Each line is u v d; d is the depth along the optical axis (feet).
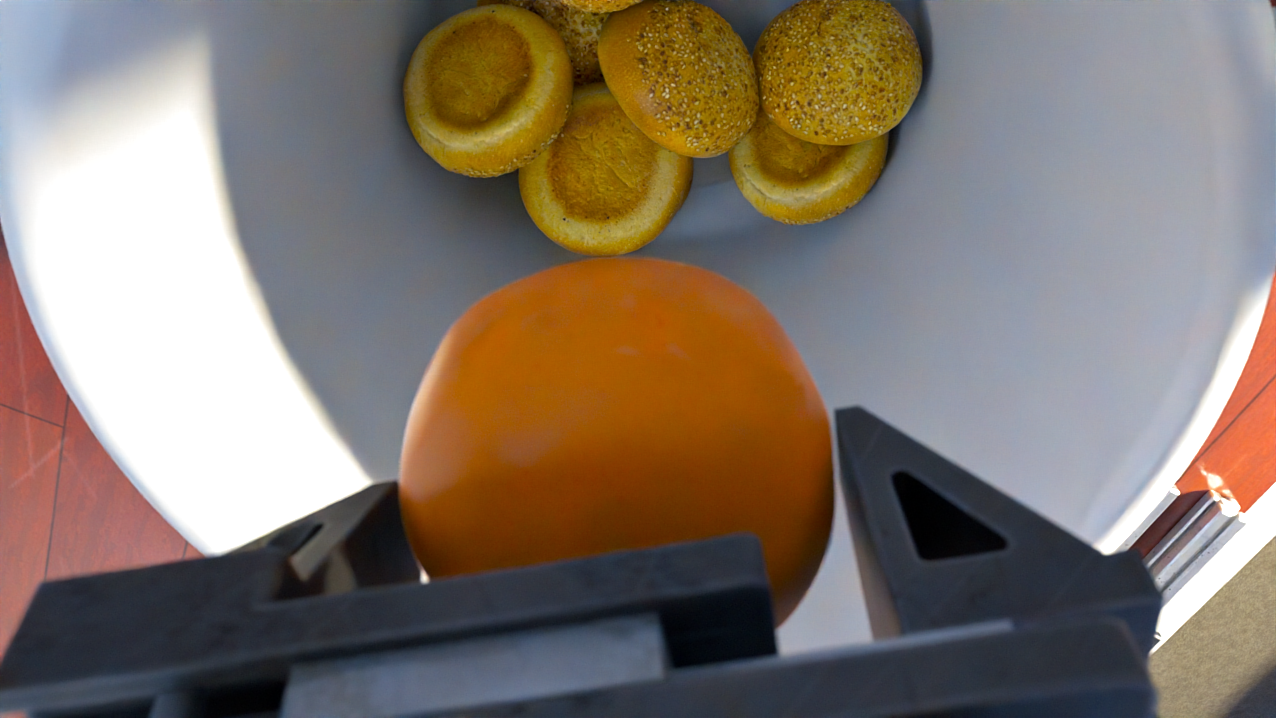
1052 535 0.443
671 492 0.454
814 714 0.306
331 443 1.099
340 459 1.098
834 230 1.550
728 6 1.532
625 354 0.455
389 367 1.230
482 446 0.456
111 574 0.401
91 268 0.842
